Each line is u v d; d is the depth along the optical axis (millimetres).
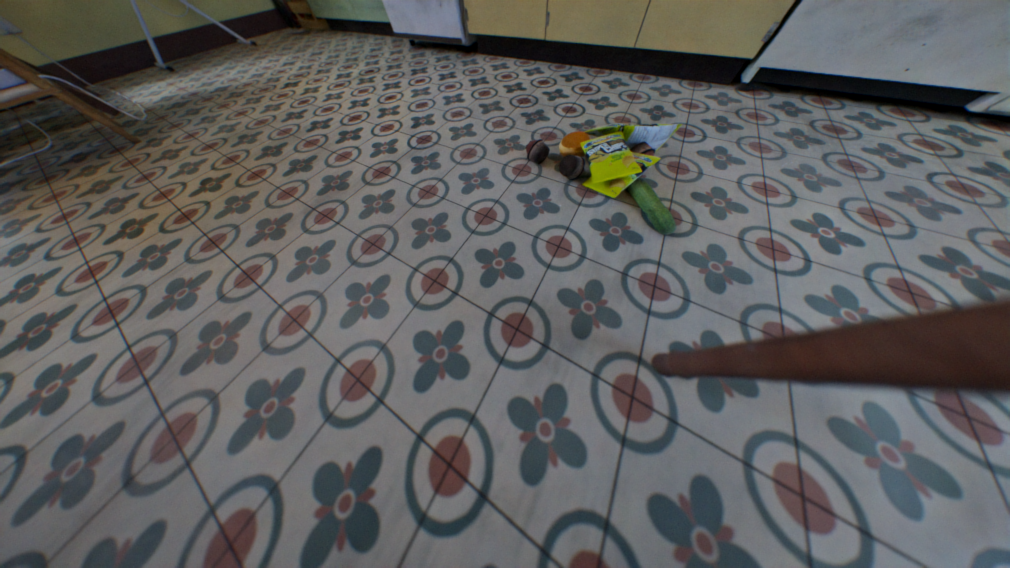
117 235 561
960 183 505
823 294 380
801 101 746
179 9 1512
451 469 281
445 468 282
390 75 1111
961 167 533
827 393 304
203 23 1613
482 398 322
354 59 1304
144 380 360
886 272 396
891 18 561
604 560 235
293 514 265
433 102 901
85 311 440
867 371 123
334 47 1489
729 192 527
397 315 400
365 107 912
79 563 250
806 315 363
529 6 904
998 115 645
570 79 953
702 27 725
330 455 295
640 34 809
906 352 108
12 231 596
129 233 563
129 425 325
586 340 359
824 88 715
